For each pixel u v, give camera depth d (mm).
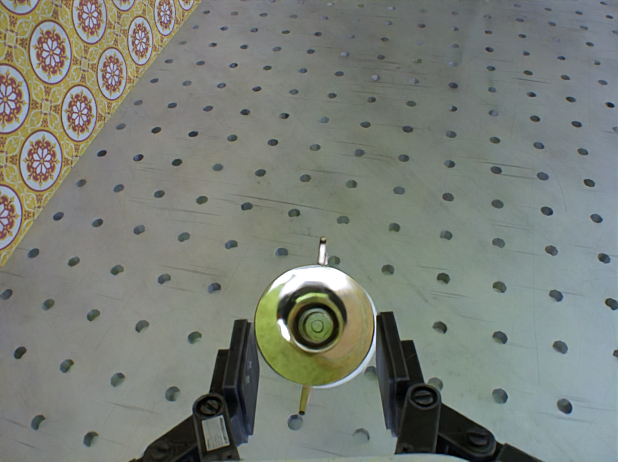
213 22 746
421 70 630
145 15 641
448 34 687
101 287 438
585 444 327
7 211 455
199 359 388
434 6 745
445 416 159
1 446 346
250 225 475
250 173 522
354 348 202
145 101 619
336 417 353
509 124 553
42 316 420
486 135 542
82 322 415
